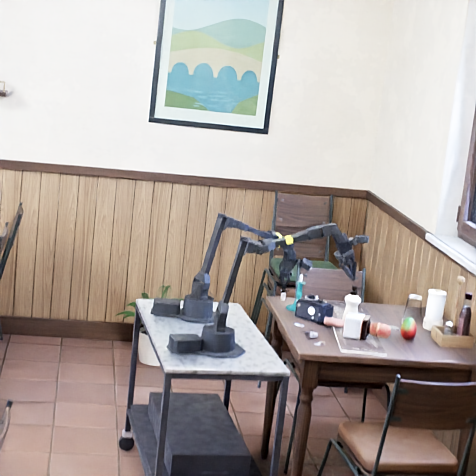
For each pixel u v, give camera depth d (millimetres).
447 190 5068
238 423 5227
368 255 6232
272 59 6050
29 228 6091
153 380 5698
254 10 5989
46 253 6135
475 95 4988
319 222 6157
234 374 3849
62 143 6014
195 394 4644
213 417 4402
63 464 4550
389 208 5812
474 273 4464
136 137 6063
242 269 6315
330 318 4232
